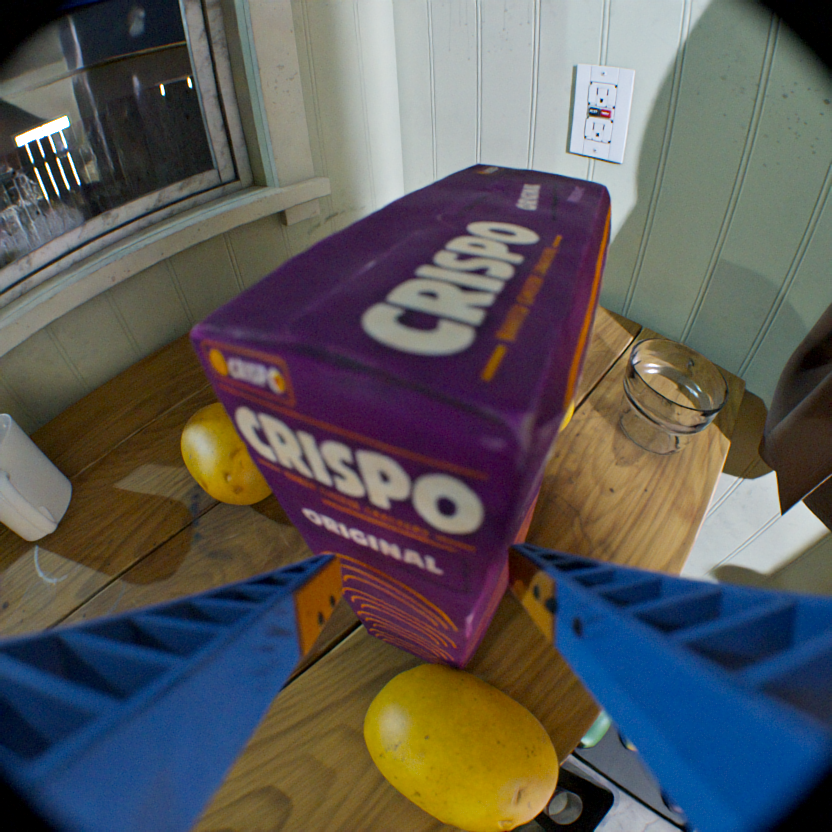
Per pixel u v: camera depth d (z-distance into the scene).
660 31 0.225
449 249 0.075
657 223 0.369
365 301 0.061
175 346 0.449
